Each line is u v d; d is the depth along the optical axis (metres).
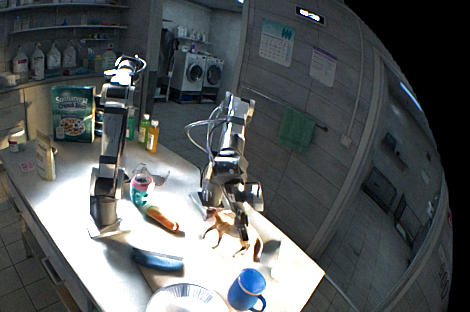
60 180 1.037
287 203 1.920
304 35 0.979
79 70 2.289
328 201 1.547
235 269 0.768
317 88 1.193
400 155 2.301
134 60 0.776
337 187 1.427
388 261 1.996
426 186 1.711
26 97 2.143
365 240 2.225
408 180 2.296
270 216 2.133
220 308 0.653
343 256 1.989
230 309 0.666
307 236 1.841
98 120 1.287
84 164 1.131
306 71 1.188
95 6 2.133
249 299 0.604
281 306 0.676
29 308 1.530
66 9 2.021
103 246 0.805
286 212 1.962
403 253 2.160
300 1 0.731
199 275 0.742
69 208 0.919
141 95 2.883
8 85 1.967
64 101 1.124
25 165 1.107
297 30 0.998
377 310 1.284
